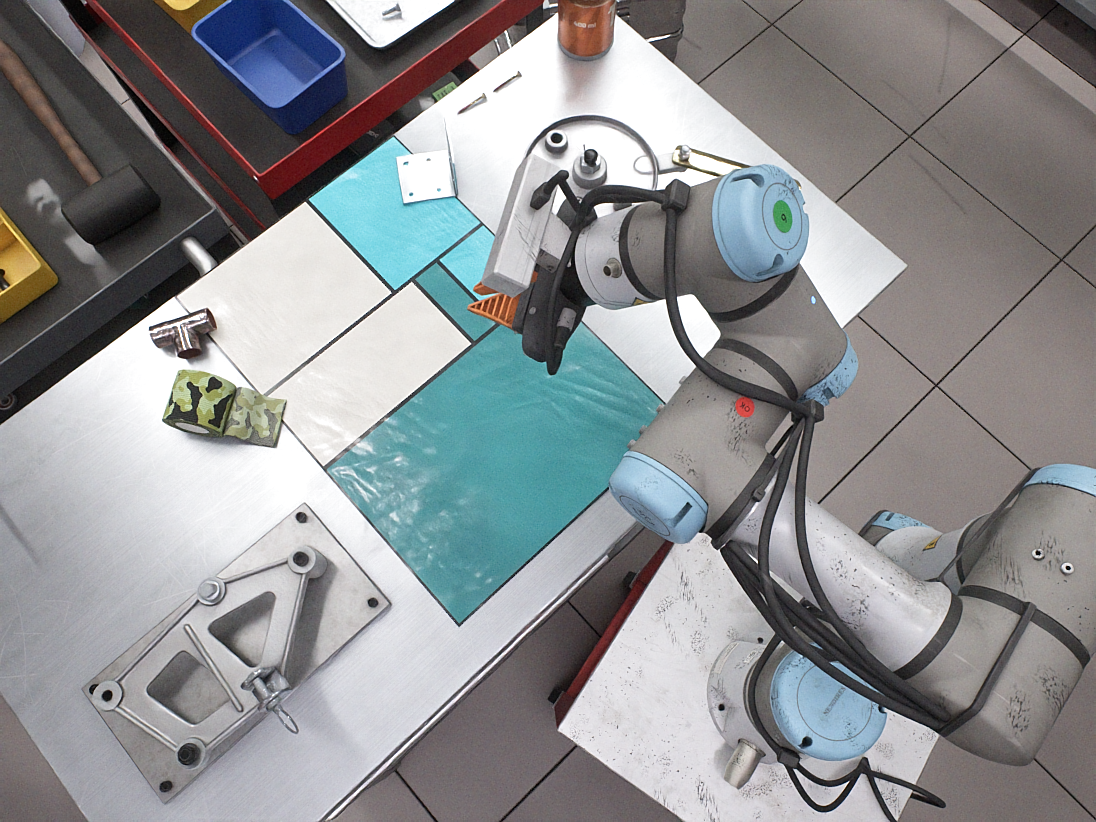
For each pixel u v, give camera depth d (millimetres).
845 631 449
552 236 547
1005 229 1926
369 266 882
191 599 767
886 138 1999
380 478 812
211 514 801
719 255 463
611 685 856
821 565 473
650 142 934
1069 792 1563
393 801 1547
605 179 861
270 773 732
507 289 537
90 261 977
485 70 962
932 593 473
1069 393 1804
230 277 877
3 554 788
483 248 890
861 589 470
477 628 771
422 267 883
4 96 1046
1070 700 1611
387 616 773
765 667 727
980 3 2126
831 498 1729
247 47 1065
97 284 968
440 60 1039
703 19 2103
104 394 837
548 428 829
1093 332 1849
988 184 1963
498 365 849
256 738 740
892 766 835
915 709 456
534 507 805
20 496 805
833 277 884
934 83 2049
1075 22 2110
